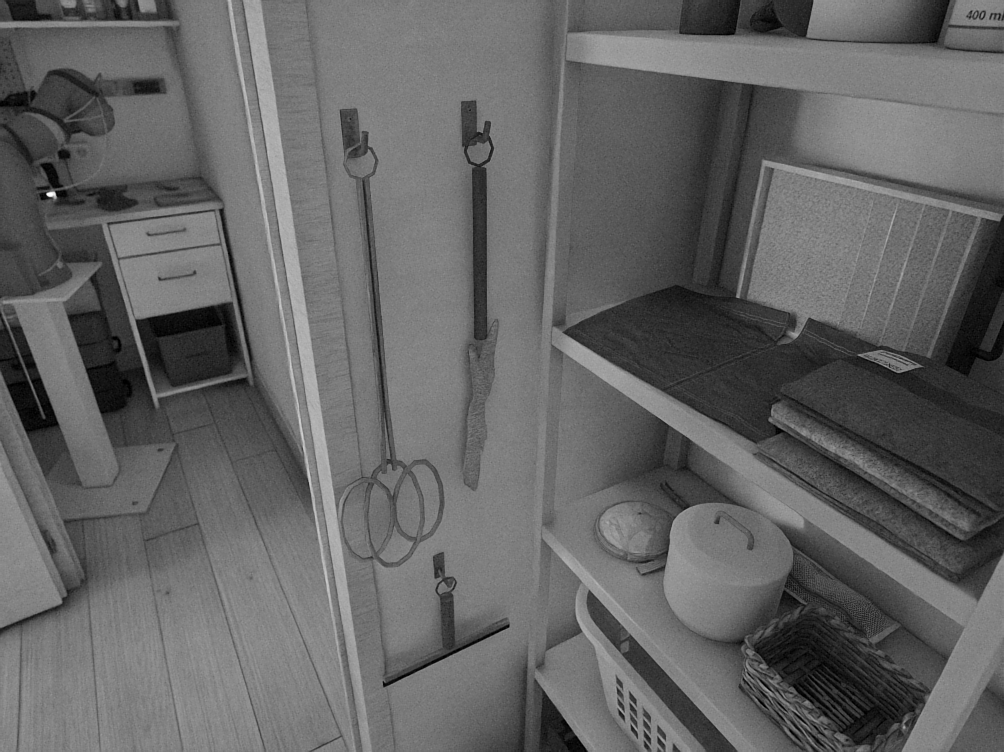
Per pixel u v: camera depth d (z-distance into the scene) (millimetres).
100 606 2076
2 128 2048
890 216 787
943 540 535
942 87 451
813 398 597
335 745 1697
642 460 1303
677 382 808
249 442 2846
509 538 1198
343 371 865
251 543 2321
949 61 444
